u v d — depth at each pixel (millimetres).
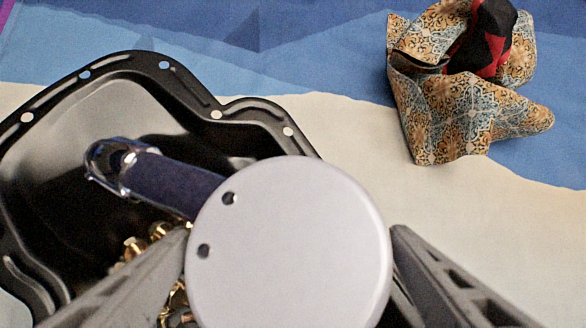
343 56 387
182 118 251
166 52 343
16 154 212
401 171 351
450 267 80
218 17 371
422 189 348
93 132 232
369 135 358
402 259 96
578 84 451
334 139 347
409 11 433
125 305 70
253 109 254
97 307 69
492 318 66
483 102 299
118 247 266
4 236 194
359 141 353
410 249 92
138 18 350
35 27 324
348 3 417
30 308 185
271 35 377
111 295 72
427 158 358
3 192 203
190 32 357
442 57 342
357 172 340
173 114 251
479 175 368
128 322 71
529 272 340
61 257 222
